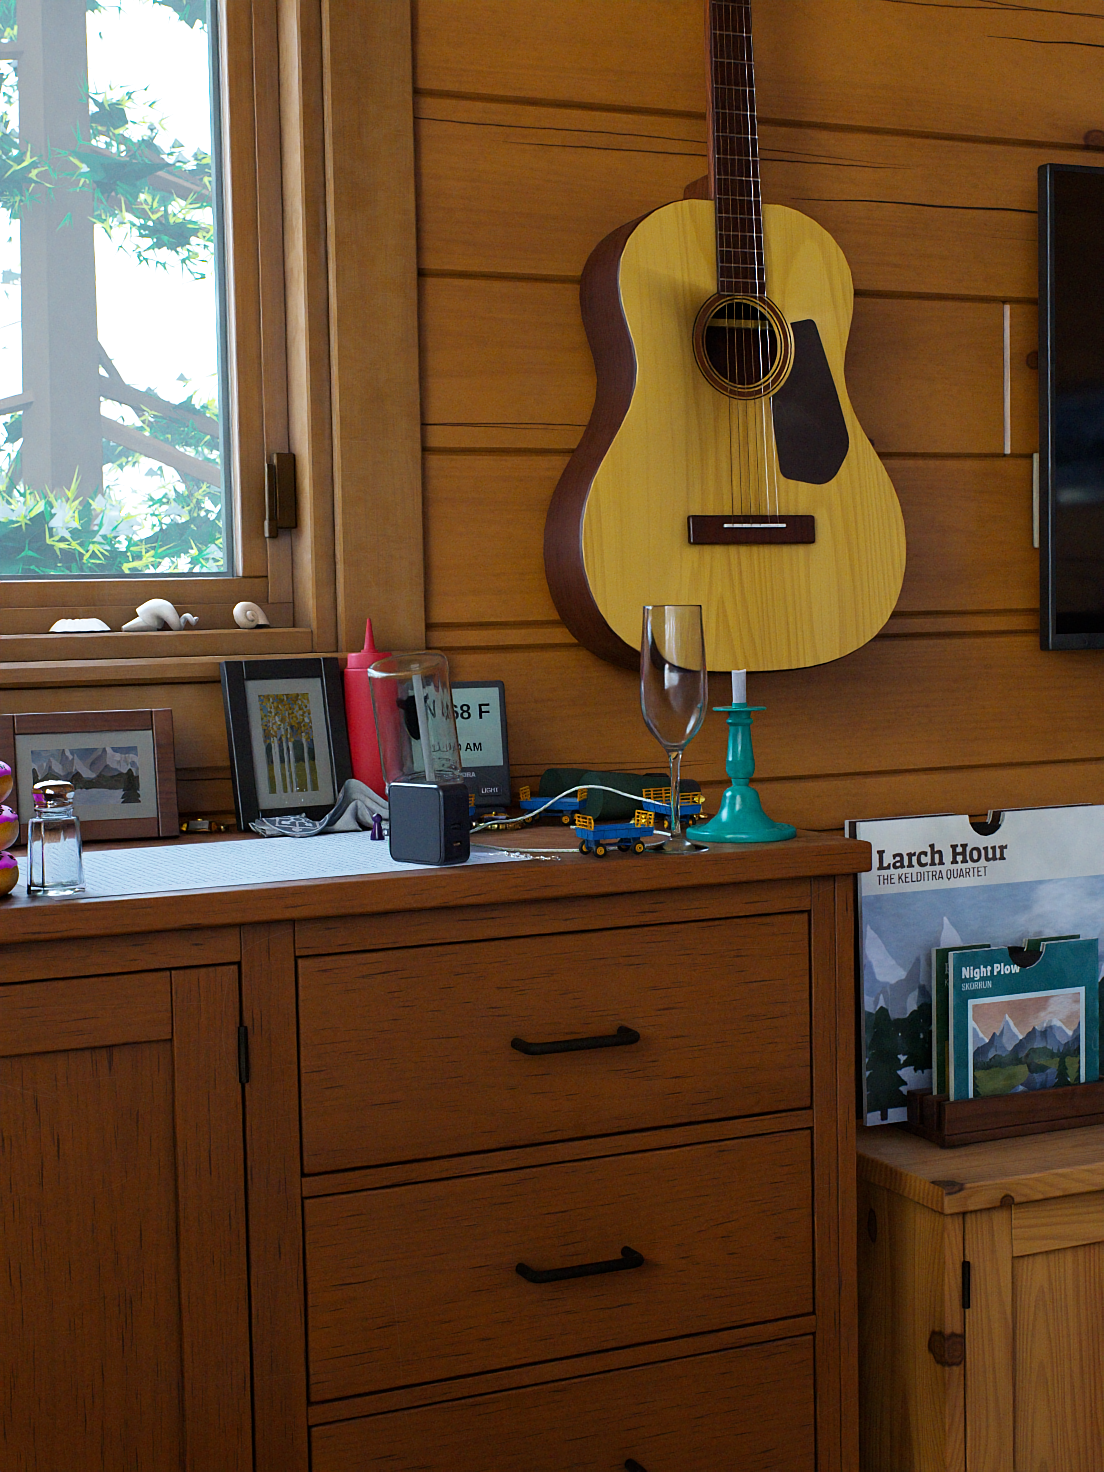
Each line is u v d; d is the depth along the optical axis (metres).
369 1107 1.751
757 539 2.225
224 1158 1.702
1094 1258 2.124
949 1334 2.046
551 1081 1.818
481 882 1.762
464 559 2.279
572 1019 1.823
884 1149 2.158
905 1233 2.099
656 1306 1.872
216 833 2.092
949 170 2.506
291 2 2.189
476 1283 1.799
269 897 1.687
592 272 2.233
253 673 2.119
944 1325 2.045
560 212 2.304
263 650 2.194
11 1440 1.651
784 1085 1.914
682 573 2.199
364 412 2.204
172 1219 1.695
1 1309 1.643
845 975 1.935
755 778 2.442
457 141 2.251
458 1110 1.784
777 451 2.245
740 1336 1.909
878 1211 2.142
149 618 2.175
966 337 2.529
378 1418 1.769
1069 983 2.228
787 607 2.249
